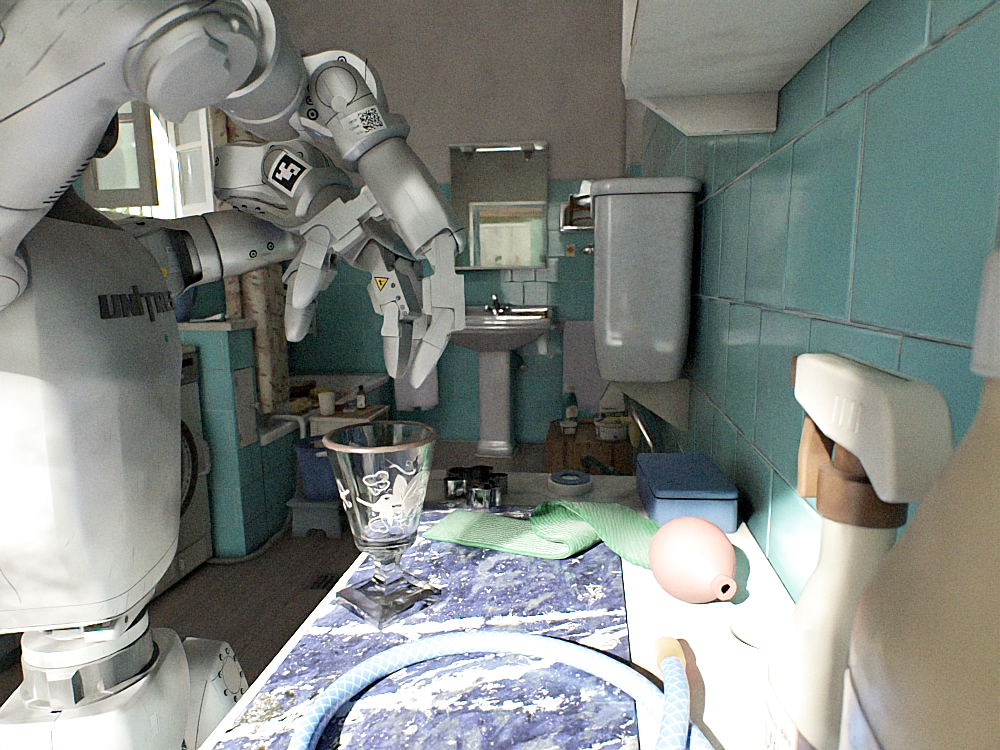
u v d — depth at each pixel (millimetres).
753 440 678
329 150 3957
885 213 377
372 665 400
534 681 402
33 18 245
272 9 329
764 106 602
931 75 327
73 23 246
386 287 466
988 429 141
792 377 304
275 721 369
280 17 336
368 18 3792
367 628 465
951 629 134
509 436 3782
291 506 2734
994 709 123
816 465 295
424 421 4152
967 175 294
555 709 376
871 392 228
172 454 516
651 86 576
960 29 304
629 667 395
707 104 609
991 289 138
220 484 2391
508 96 3749
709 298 943
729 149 814
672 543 484
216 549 2440
